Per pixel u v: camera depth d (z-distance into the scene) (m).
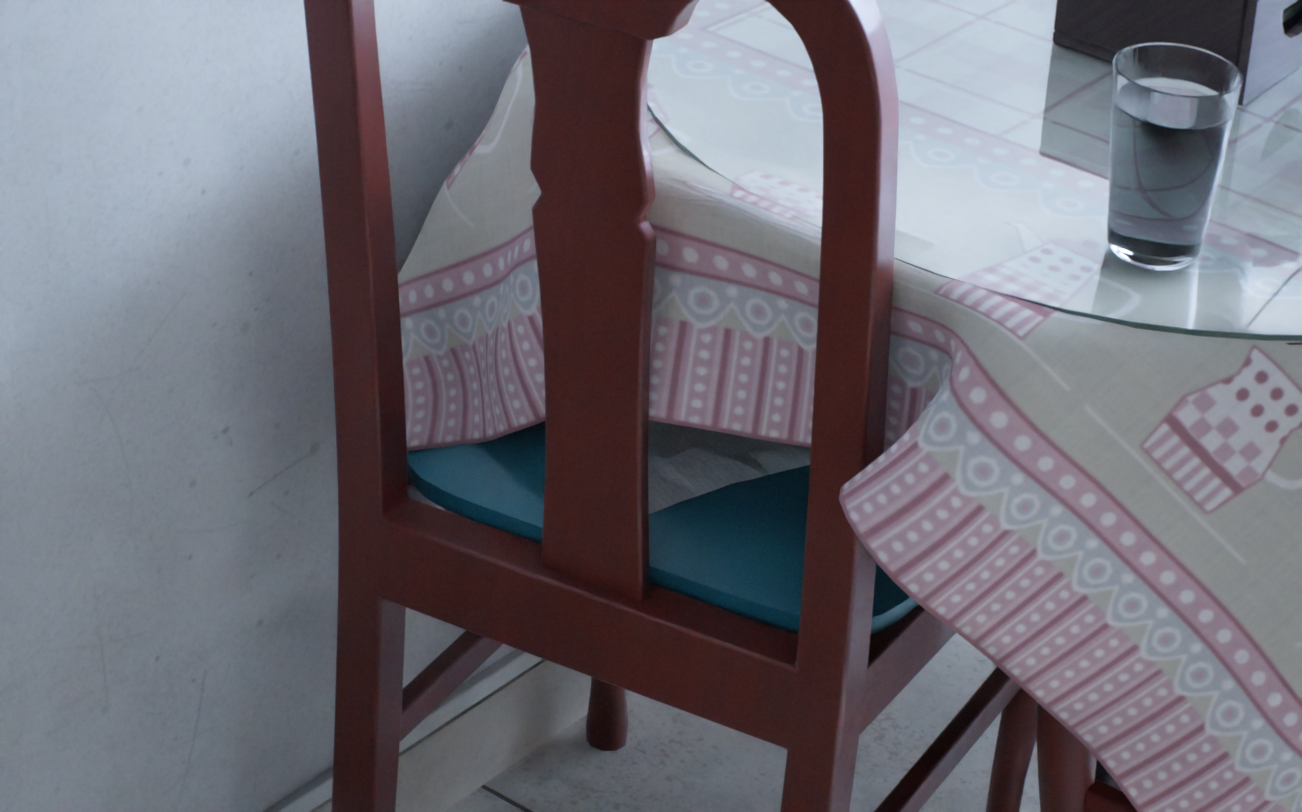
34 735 2.145
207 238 2.104
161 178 2.044
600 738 2.672
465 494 2.146
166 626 2.222
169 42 2.001
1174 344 1.798
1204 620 1.890
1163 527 1.857
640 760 2.673
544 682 2.651
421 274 2.178
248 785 2.374
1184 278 1.860
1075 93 2.090
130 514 2.144
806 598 1.967
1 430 2.006
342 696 2.224
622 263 1.914
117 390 2.086
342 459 2.124
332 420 2.293
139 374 2.098
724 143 1.991
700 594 2.070
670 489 2.123
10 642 2.089
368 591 2.169
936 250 1.869
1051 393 1.804
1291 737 1.926
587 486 2.033
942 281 1.831
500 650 2.595
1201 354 1.800
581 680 2.700
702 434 2.182
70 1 1.913
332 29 1.919
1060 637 1.894
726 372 1.968
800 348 1.935
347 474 2.128
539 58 1.854
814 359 1.933
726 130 2.008
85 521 2.108
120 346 2.072
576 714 2.714
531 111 2.063
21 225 1.952
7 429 2.011
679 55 2.110
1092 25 2.125
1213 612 1.887
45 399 2.030
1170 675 1.909
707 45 2.127
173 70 2.014
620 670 2.079
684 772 2.661
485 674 2.577
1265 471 1.841
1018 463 1.824
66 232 1.989
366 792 2.249
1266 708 1.915
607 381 1.975
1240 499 1.850
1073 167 1.987
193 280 2.108
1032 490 1.834
